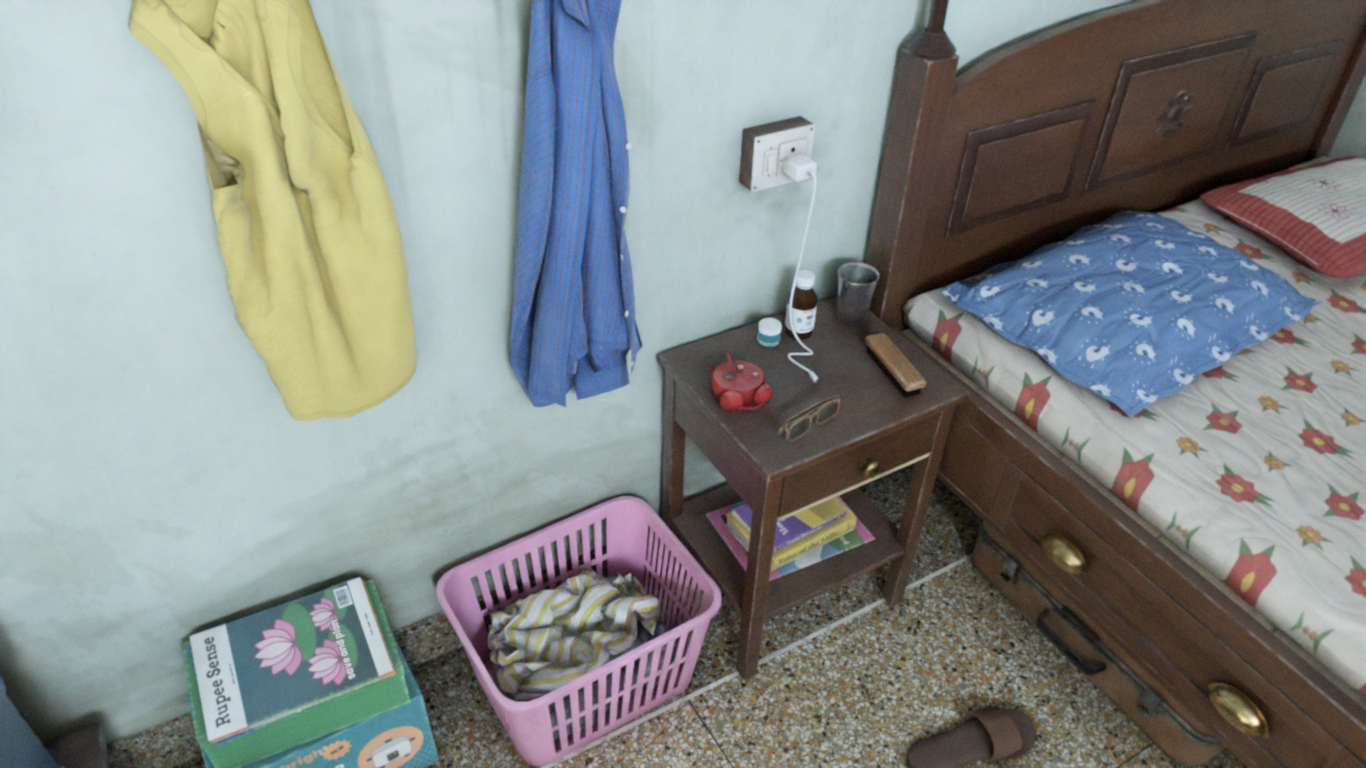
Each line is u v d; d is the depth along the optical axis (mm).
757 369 1647
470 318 1500
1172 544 1517
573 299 1431
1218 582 1459
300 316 1299
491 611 1771
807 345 1762
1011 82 1727
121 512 1376
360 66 1196
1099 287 1734
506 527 1811
